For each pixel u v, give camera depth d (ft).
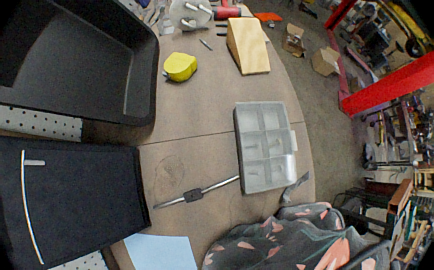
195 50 1.018
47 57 0.241
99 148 0.532
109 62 0.719
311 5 6.746
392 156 2.297
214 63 0.984
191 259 0.696
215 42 1.039
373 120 4.206
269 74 0.969
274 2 6.079
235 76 0.959
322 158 3.858
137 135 0.874
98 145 0.531
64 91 0.395
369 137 4.000
